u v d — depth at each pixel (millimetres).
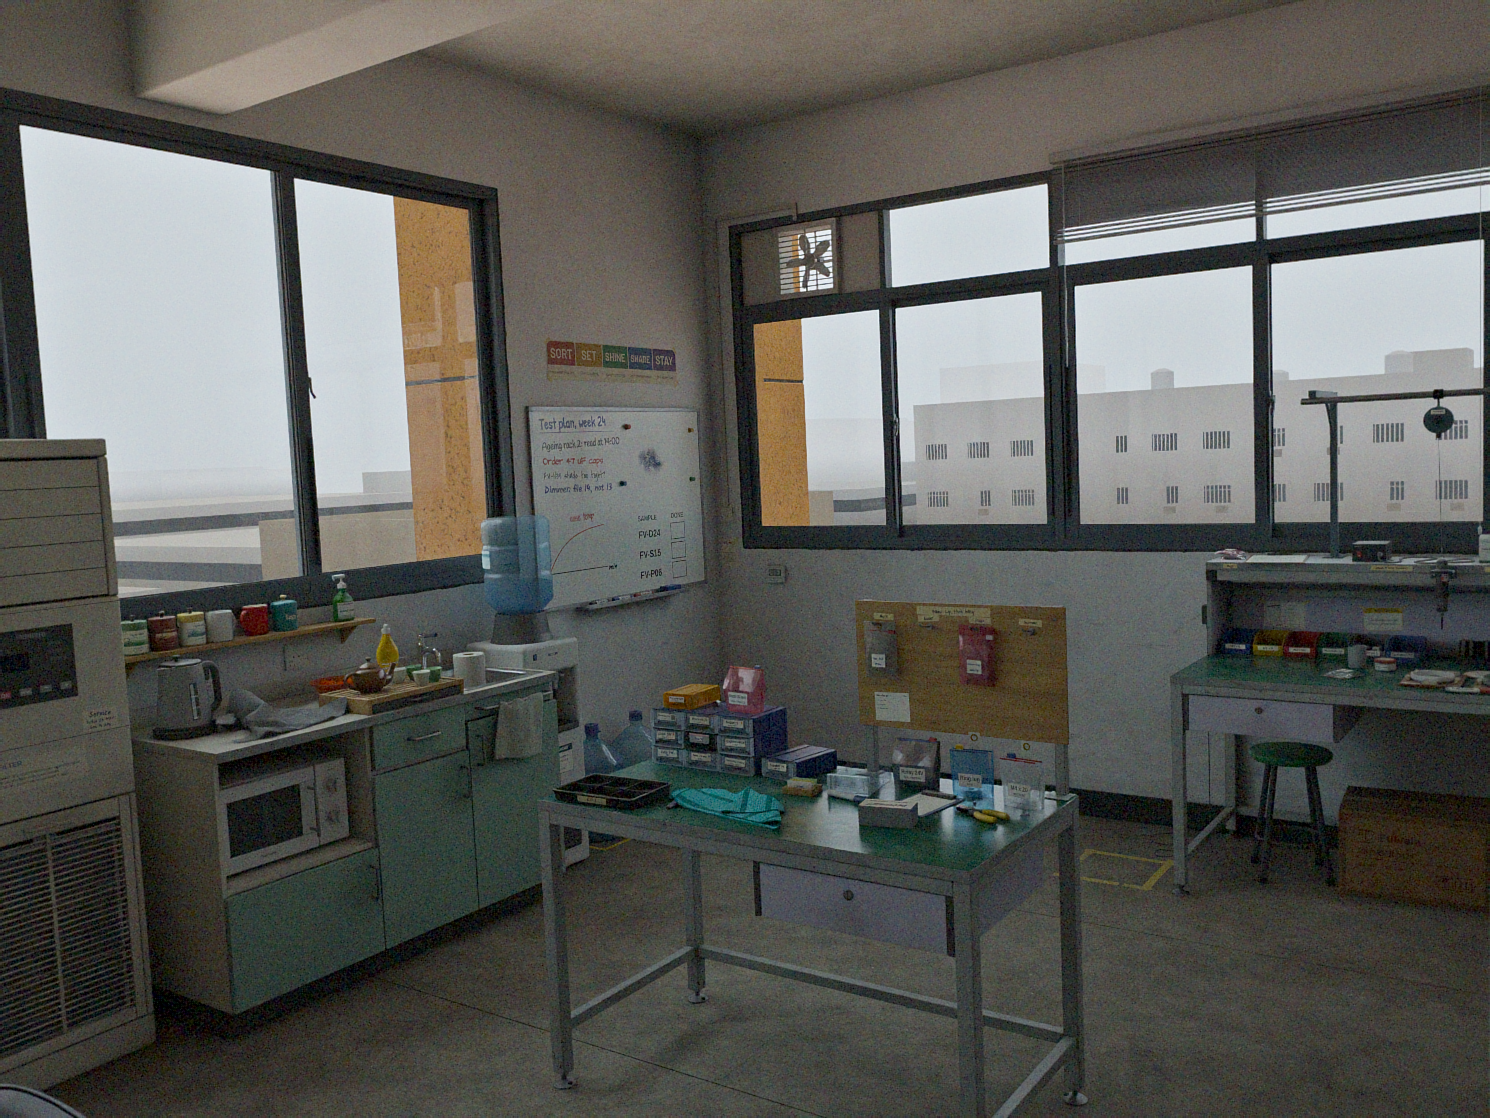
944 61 5163
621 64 5014
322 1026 3660
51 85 3658
